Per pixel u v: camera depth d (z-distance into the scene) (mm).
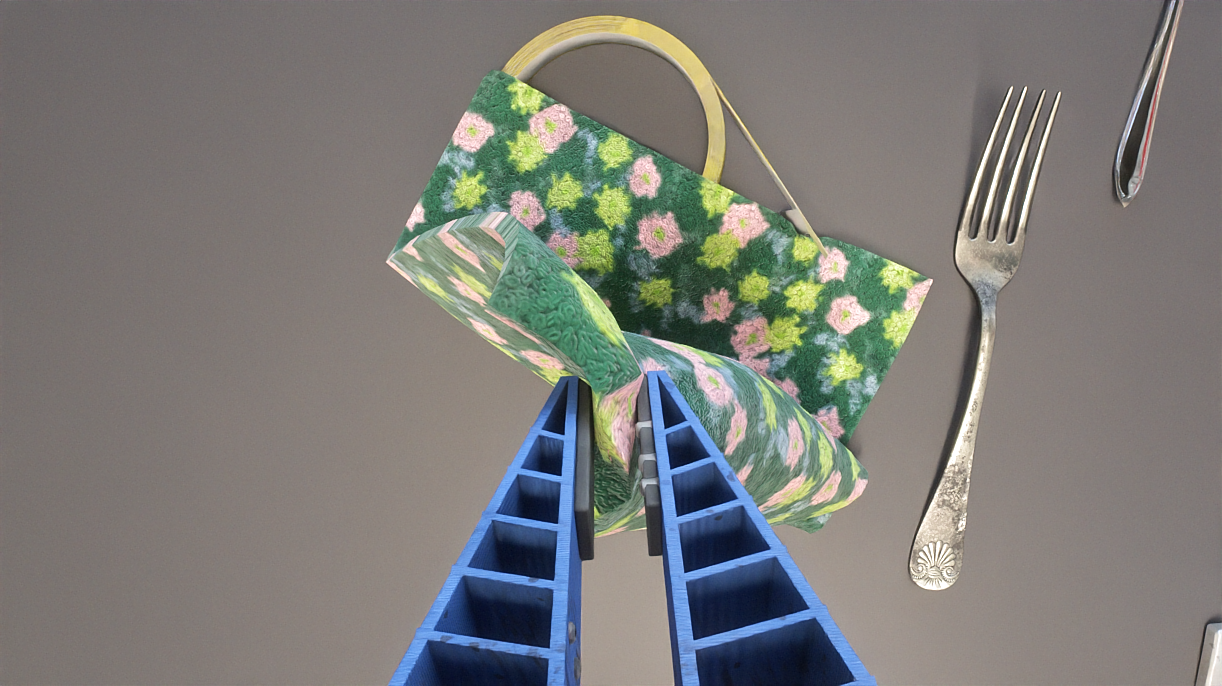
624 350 113
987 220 258
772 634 74
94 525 320
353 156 283
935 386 272
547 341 109
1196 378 261
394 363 293
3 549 329
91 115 292
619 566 295
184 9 281
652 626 297
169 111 288
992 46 253
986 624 283
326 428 300
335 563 308
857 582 286
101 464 315
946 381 272
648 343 154
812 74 261
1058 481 272
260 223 290
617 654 301
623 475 116
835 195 266
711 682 76
